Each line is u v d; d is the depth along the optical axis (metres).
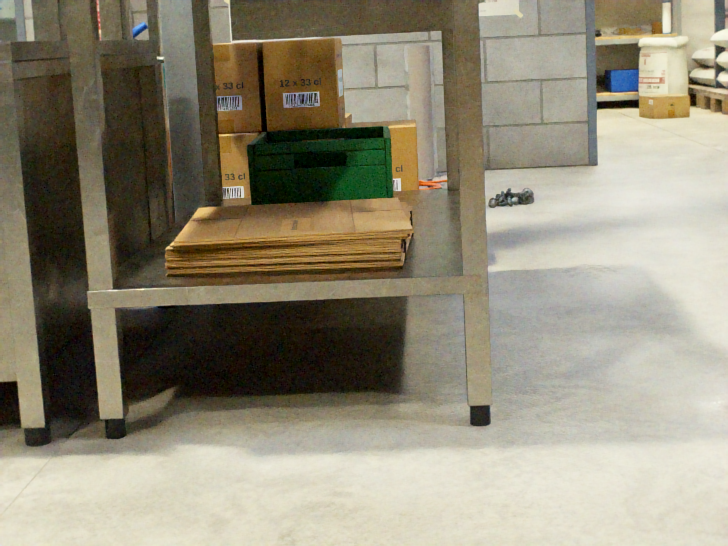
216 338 2.959
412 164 3.698
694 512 1.761
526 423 2.200
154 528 1.803
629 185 5.408
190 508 1.875
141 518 1.844
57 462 2.117
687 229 4.179
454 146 3.314
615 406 2.272
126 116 3.087
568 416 2.227
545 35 6.171
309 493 1.912
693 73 10.661
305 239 2.239
